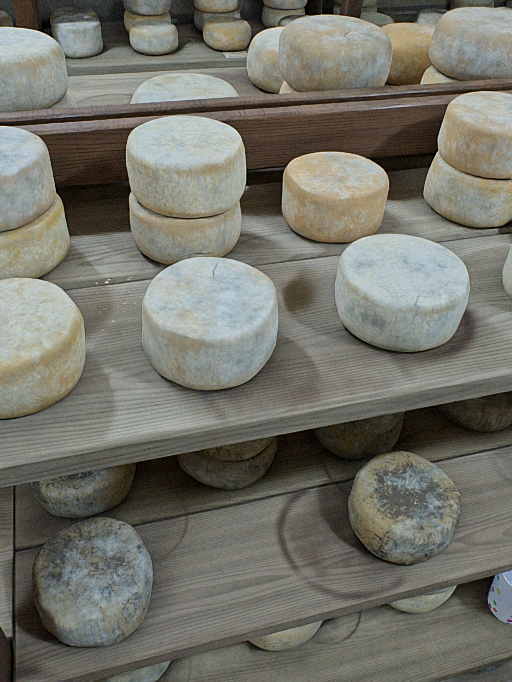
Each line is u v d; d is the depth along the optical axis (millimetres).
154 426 432
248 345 435
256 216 639
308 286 557
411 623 1025
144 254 578
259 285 471
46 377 418
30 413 431
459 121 593
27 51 623
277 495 805
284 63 716
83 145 601
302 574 719
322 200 576
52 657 643
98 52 1934
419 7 2416
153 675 911
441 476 756
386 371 481
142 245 568
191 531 754
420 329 474
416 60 872
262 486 805
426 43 874
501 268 588
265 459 776
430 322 472
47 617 626
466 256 601
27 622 668
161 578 709
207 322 437
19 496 780
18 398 415
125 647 653
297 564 728
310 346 499
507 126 581
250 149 650
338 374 477
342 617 1028
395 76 896
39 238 524
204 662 969
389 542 707
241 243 602
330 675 962
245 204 656
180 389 459
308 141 661
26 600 685
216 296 459
